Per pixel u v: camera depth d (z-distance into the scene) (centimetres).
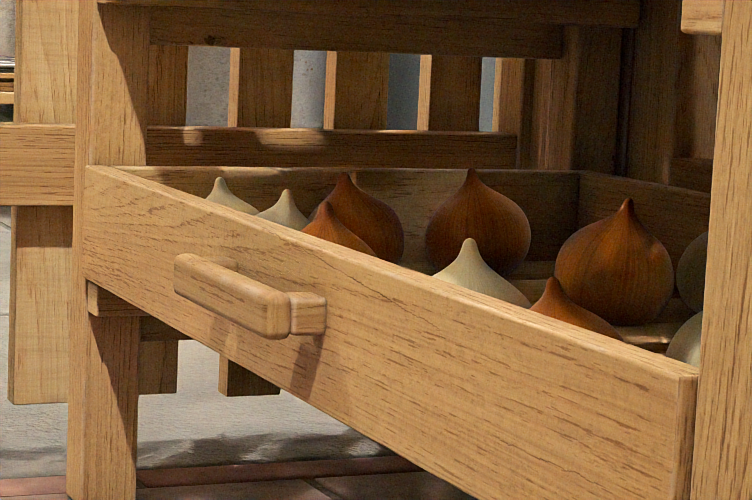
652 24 136.1
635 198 129.8
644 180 137.2
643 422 60.0
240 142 143.4
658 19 135.3
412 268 127.3
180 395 164.6
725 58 56.4
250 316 85.0
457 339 72.3
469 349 71.4
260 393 149.7
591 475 63.1
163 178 123.7
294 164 145.4
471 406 71.3
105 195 118.1
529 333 67.0
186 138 141.5
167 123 143.6
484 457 70.3
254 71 145.9
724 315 56.5
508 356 68.5
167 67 143.0
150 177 123.3
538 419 66.4
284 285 89.4
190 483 135.1
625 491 61.1
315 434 151.8
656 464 59.3
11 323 141.9
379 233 117.5
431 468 74.6
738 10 55.7
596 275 105.6
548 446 65.8
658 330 106.1
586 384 63.3
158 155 140.8
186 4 122.0
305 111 313.2
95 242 120.4
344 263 82.6
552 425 65.5
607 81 138.4
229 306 87.7
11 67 289.4
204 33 127.6
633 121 138.6
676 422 58.4
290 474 138.6
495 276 84.9
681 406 58.3
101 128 123.3
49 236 141.0
